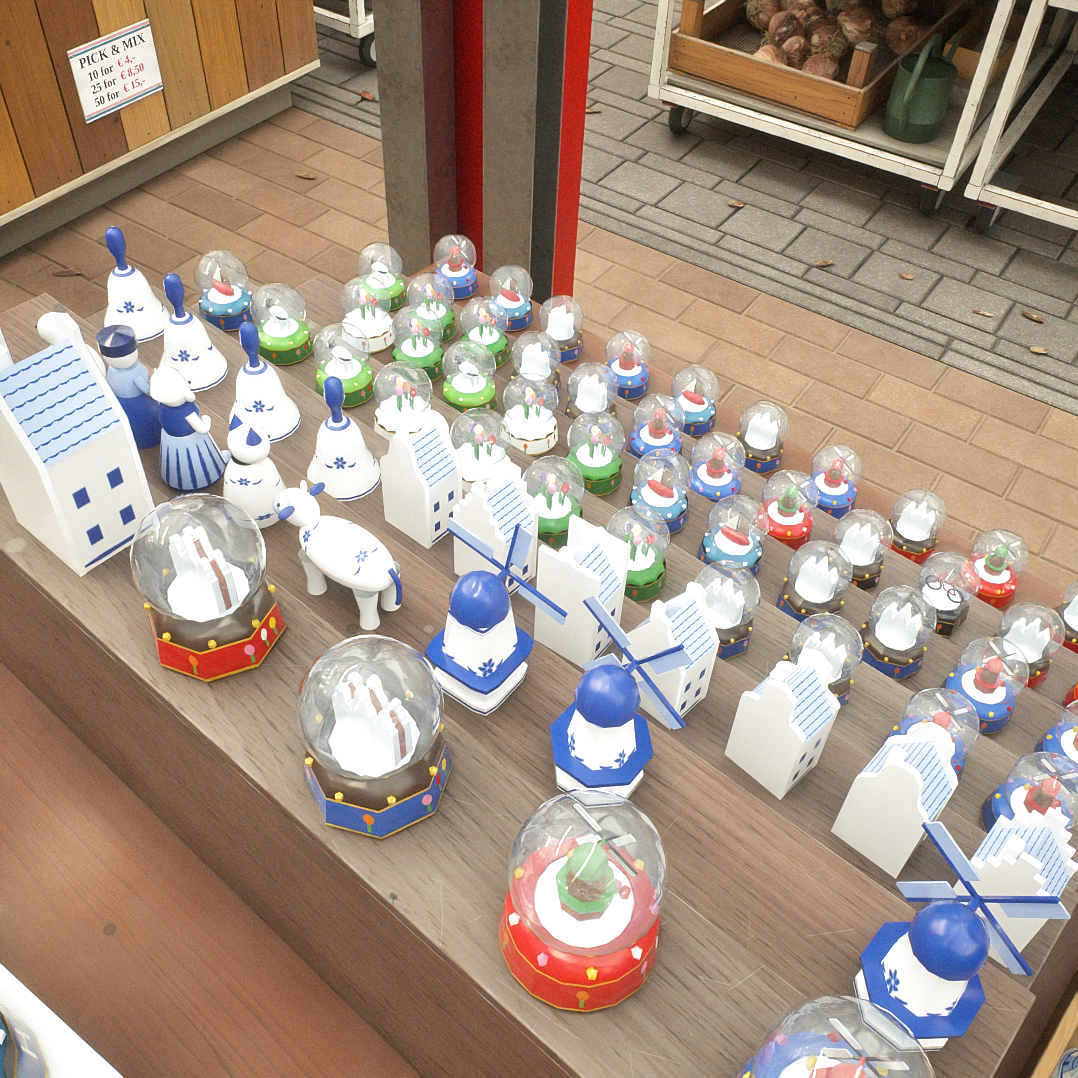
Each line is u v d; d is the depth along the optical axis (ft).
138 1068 2.102
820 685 1.920
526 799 1.728
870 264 8.164
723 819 1.850
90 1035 2.139
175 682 1.851
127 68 7.736
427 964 1.649
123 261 2.759
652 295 7.780
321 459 2.454
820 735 1.954
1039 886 1.656
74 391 1.849
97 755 2.542
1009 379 7.290
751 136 9.476
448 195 4.970
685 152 9.216
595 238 8.253
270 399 2.564
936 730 1.795
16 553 2.031
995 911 1.756
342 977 2.093
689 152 9.242
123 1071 2.097
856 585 2.809
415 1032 1.941
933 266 8.179
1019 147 9.496
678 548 2.591
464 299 3.841
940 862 1.941
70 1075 1.621
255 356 2.515
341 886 1.733
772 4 9.371
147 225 8.133
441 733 1.804
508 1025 1.543
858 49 8.086
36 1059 1.590
